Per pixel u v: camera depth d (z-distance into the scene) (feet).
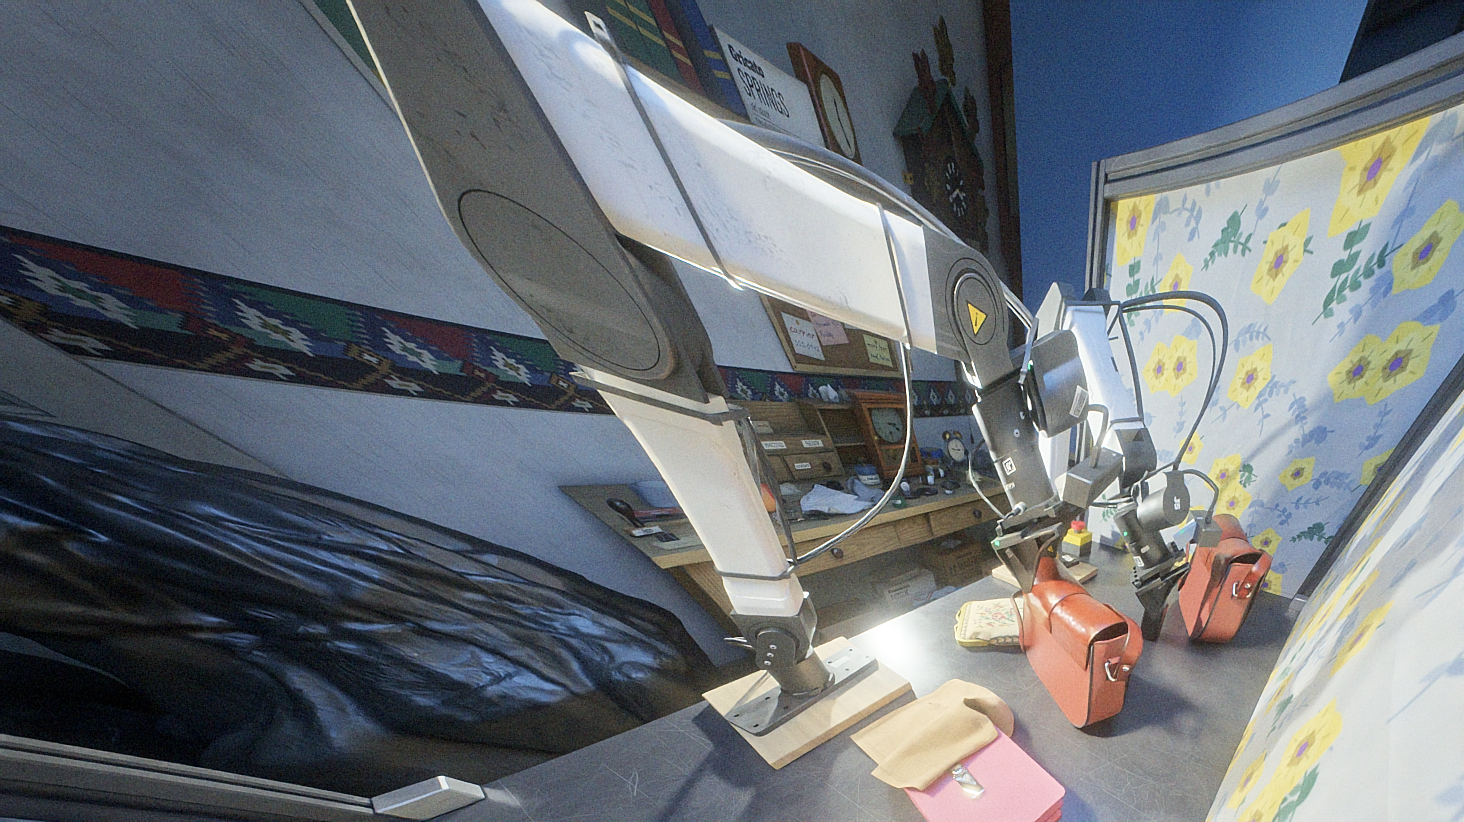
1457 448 1.091
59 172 2.546
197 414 2.827
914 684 1.855
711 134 0.763
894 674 1.820
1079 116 3.619
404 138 2.868
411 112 0.688
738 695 1.666
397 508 3.225
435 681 2.189
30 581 1.788
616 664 2.516
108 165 2.578
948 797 1.149
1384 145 1.686
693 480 1.039
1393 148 1.679
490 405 3.262
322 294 2.865
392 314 2.979
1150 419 2.623
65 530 1.786
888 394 4.260
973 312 0.942
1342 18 2.758
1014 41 3.698
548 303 0.791
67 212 2.572
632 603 2.999
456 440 3.240
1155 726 1.707
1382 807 0.376
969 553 6.373
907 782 1.171
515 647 2.289
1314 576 2.521
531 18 0.686
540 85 0.706
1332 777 0.521
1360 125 1.645
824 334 4.353
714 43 3.114
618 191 0.760
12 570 1.769
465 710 2.241
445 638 2.206
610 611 2.803
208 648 2.013
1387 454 2.069
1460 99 1.569
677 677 2.744
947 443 5.261
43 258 2.580
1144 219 2.148
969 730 1.287
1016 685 1.883
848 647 1.918
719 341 3.859
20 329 2.390
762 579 1.246
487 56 0.673
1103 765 1.526
